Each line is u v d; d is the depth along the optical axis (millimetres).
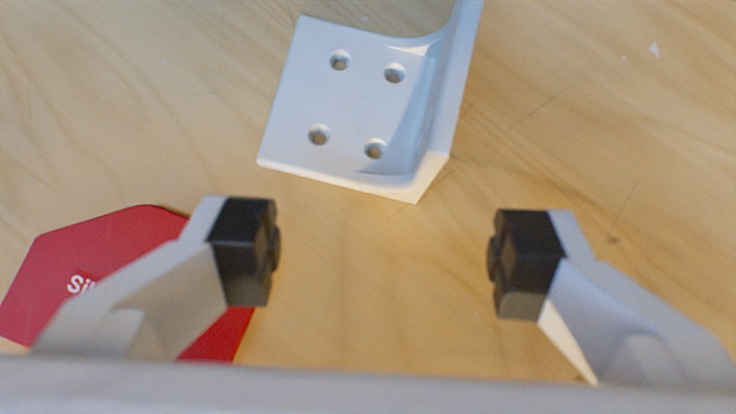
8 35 175
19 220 164
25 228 163
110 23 176
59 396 50
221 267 88
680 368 63
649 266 165
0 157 167
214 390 51
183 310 84
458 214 167
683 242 167
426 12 180
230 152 169
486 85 175
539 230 88
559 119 174
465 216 167
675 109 175
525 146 172
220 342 153
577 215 168
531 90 175
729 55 179
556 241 85
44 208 164
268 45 176
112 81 173
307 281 162
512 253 84
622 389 53
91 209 165
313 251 164
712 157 172
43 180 166
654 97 176
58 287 155
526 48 178
